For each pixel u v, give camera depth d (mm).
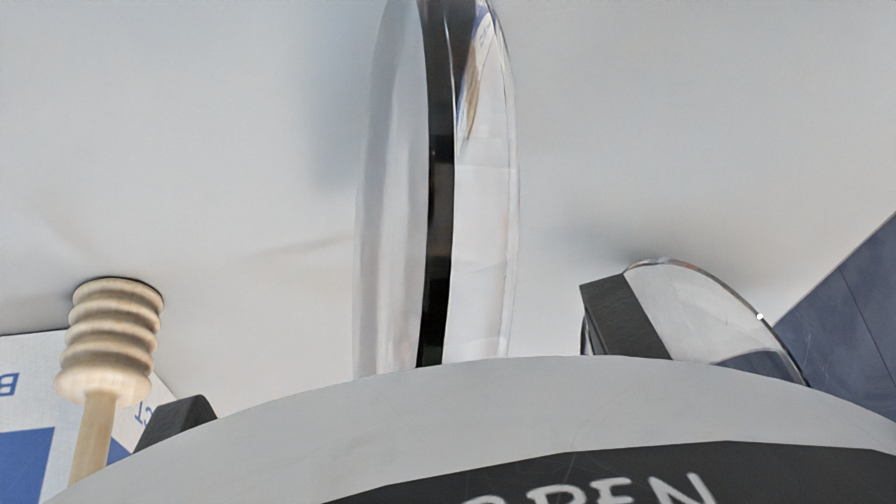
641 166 164
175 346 208
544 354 236
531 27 130
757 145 162
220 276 182
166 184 153
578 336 228
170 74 130
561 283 201
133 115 137
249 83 134
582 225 180
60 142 141
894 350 1280
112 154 145
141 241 168
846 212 187
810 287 217
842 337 1400
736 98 150
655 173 167
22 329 193
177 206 159
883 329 1305
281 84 135
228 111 139
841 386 1397
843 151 167
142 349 173
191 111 138
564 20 129
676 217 181
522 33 131
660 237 188
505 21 128
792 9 133
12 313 186
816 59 143
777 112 154
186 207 160
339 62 132
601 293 65
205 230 167
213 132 143
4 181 148
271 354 217
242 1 120
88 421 163
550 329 222
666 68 141
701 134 157
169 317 195
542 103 145
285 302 195
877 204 186
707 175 169
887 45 142
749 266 204
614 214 178
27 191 151
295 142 147
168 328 200
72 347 167
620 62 139
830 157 168
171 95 134
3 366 188
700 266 201
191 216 163
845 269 1399
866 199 183
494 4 125
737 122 156
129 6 119
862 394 1346
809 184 176
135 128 140
